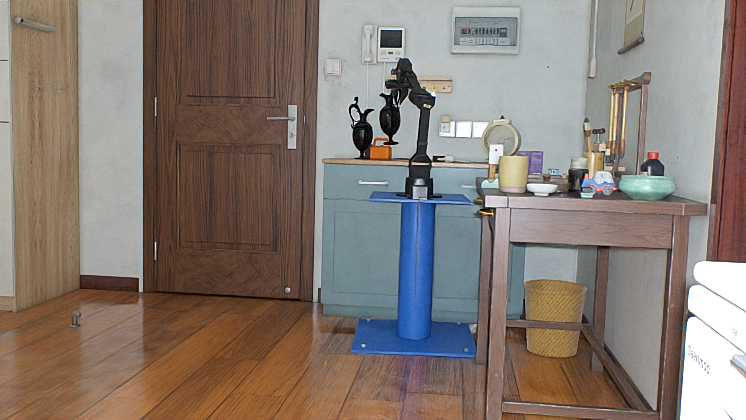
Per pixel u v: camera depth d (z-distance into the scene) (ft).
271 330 10.945
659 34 7.700
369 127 11.833
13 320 11.085
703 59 6.256
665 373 6.216
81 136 13.259
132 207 13.257
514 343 10.620
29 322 10.999
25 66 11.553
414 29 12.332
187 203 13.132
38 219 12.084
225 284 13.165
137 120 13.097
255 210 12.982
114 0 12.951
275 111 12.763
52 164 12.434
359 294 11.689
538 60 12.120
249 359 9.481
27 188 11.740
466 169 11.295
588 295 11.151
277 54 12.707
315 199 12.813
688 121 6.599
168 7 12.838
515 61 12.168
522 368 9.439
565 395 8.461
